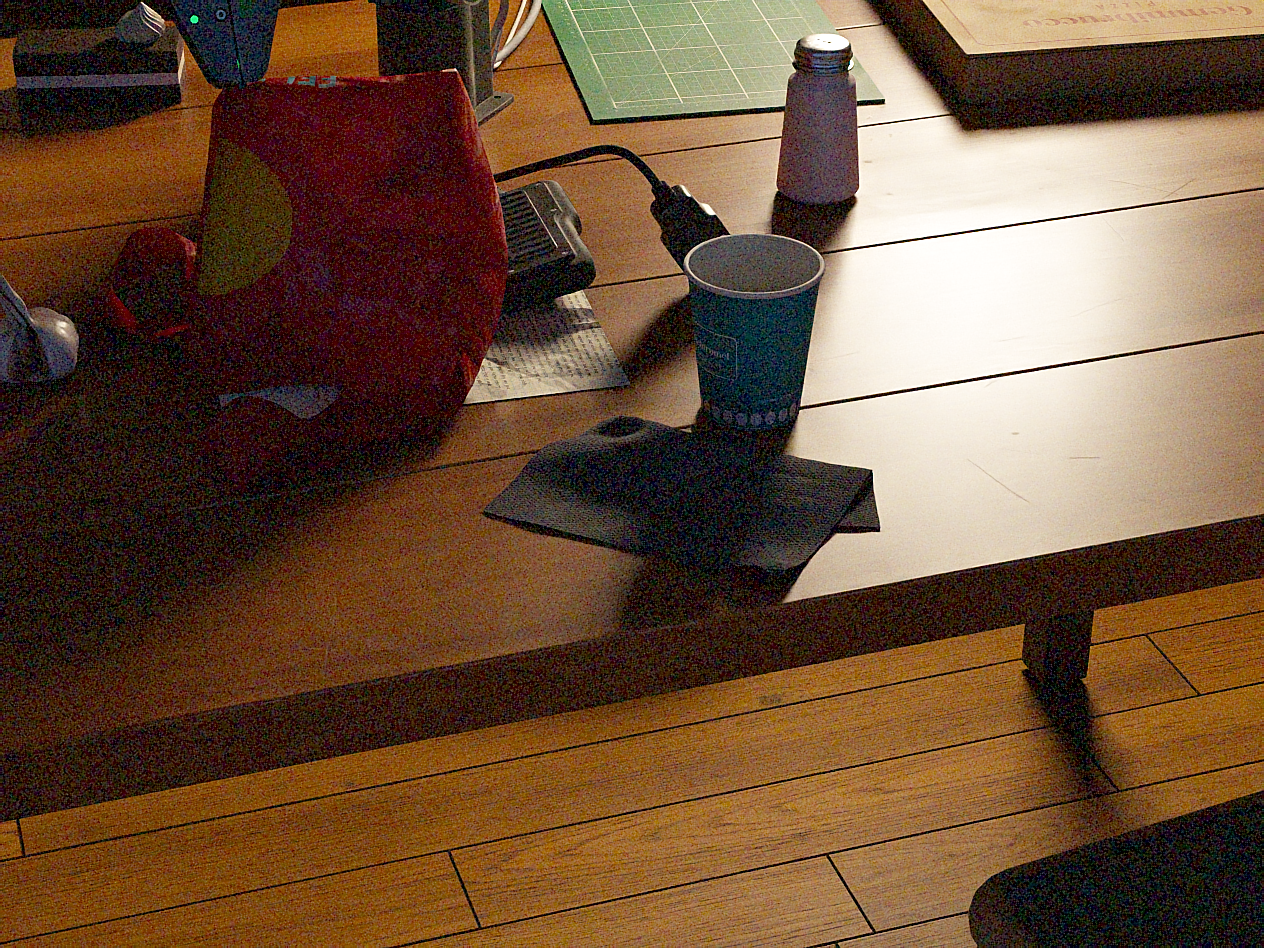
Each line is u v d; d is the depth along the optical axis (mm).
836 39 1643
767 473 1346
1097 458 1383
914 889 2206
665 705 2447
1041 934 1463
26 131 1793
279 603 1259
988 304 1549
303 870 2231
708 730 2411
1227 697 2456
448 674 1212
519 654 1220
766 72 1882
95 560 1295
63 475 1370
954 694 2462
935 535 1314
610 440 1369
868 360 1485
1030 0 1909
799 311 1373
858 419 1422
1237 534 1331
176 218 1663
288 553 1300
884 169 1730
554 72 1891
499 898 2197
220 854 2251
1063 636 2432
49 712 1179
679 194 1528
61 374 1446
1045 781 2341
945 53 1863
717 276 1425
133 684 1198
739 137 1781
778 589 1269
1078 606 1320
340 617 1248
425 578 1279
